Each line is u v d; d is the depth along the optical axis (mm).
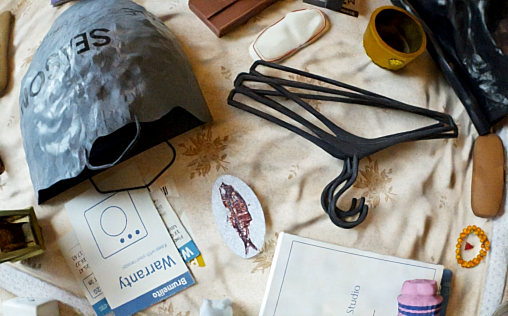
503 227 407
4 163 424
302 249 367
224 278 412
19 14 483
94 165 429
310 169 447
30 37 472
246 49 480
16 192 416
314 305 355
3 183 417
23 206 413
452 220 443
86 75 328
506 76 368
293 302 355
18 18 481
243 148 448
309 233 430
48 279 394
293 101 466
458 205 448
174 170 437
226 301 386
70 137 334
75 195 422
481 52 399
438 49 447
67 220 414
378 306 357
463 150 467
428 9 448
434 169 457
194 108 415
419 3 460
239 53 478
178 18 487
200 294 406
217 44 479
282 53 473
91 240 407
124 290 397
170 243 414
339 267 365
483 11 359
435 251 432
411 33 459
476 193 419
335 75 479
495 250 405
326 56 485
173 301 402
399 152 459
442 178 455
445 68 447
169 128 446
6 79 440
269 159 447
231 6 473
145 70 359
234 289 410
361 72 483
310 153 451
